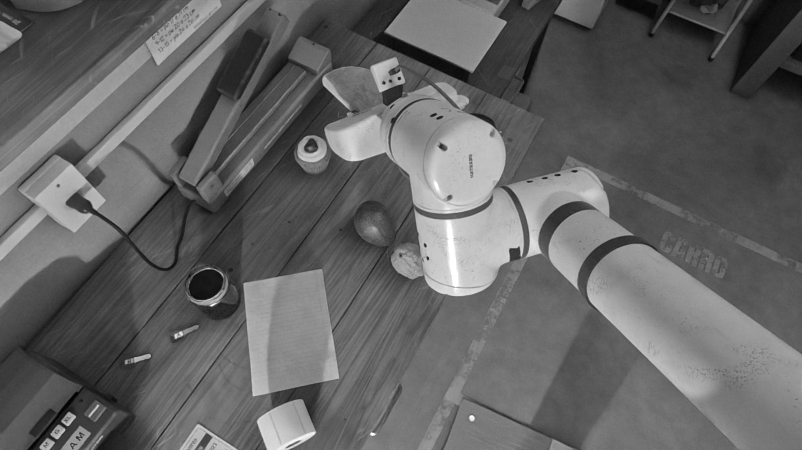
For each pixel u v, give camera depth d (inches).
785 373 14.88
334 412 34.98
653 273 19.59
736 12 103.22
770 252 81.14
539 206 25.77
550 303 75.80
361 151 28.73
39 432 29.83
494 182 23.99
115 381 35.23
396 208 42.13
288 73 44.66
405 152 24.34
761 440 14.56
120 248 39.51
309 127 45.30
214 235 40.34
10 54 20.12
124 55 21.07
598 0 93.50
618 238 21.72
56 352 35.90
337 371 36.15
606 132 90.16
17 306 34.00
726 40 101.50
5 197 29.56
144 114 35.29
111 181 36.23
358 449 34.04
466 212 24.14
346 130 27.99
